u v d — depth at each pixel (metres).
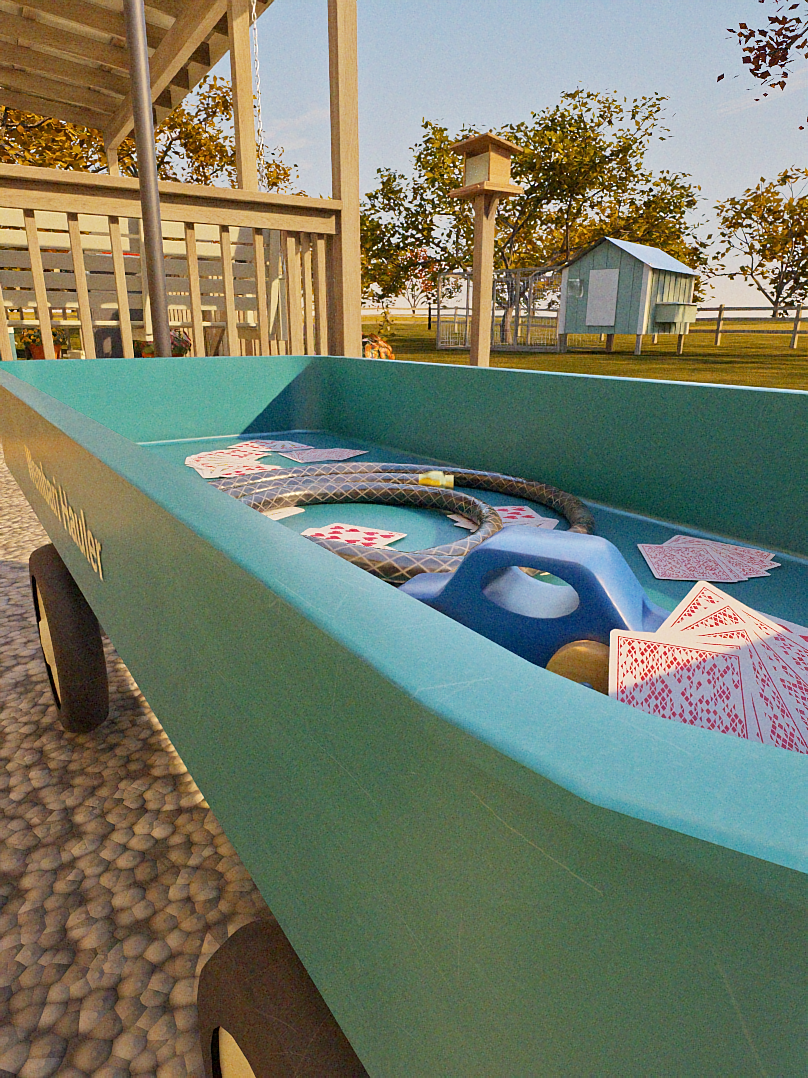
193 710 0.204
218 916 0.487
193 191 2.540
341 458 0.761
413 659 0.078
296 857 0.148
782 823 0.053
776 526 0.446
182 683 0.210
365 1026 0.130
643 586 0.392
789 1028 0.066
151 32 4.816
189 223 2.642
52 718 0.731
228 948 0.263
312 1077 0.201
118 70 5.789
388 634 0.085
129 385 0.813
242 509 0.142
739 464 0.460
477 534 0.425
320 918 0.141
